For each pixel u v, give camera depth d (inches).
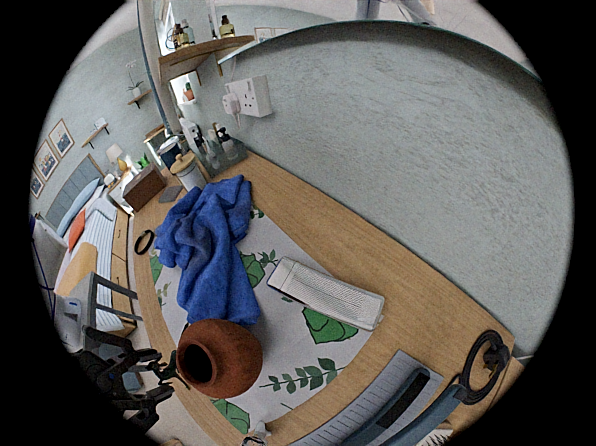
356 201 11.09
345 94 6.42
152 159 61.96
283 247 9.74
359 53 4.34
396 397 3.06
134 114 40.28
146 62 9.74
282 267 7.92
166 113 17.49
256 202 12.41
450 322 5.17
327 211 11.33
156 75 12.11
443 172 5.11
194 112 32.72
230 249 9.32
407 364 4.37
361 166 8.84
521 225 2.29
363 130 7.18
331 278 7.39
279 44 6.18
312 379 4.79
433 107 3.87
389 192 8.36
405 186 7.26
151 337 5.30
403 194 7.64
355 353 5.50
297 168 14.21
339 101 6.96
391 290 7.39
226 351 3.41
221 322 4.50
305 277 7.51
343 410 3.34
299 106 9.11
